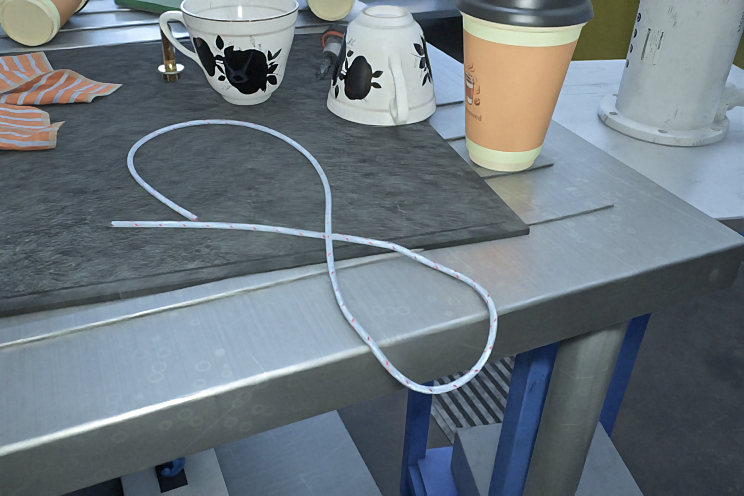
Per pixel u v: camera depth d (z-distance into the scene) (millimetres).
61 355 298
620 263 370
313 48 648
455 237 379
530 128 429
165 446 288
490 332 326
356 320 324
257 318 323
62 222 380
